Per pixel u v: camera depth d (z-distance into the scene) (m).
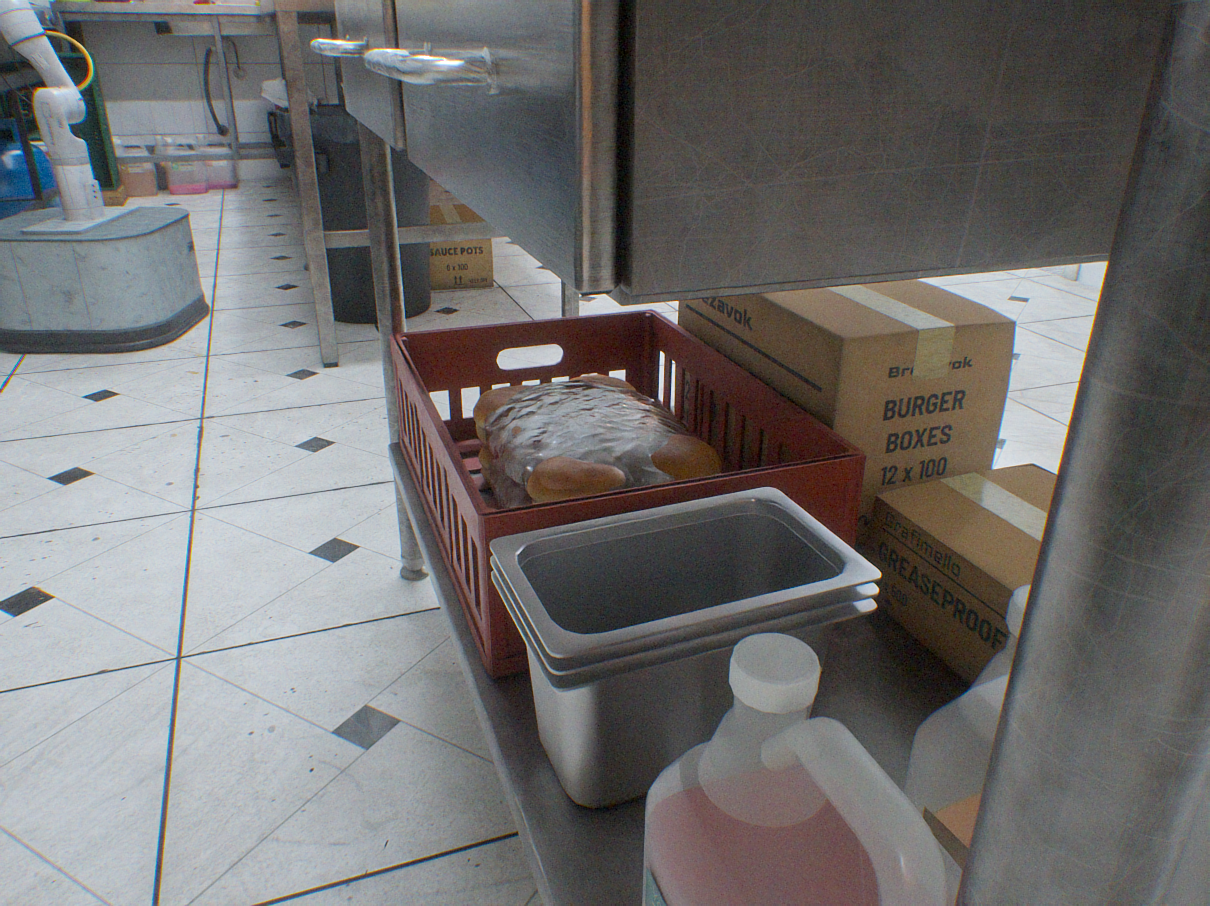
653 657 0.637
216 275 3.175
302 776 1.055
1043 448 1.917
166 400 2.110
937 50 0.350
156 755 1.083
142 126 4.917
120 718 1.140
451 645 1.283
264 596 1.388
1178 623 0.151
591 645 0.603
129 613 1.344
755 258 0.358
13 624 1.317
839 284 0.391
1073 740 0.168
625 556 0.767
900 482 1.061
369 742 1.107
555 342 1.322
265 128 5.127
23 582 1.416
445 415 2.046
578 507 0.803
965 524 0.880
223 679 1.211
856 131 0.352
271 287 3.036
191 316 2.625
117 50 4.744
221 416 2.027
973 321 1.013
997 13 0.353
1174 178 0.133
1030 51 0.365
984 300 2.983
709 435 1.229
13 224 2.443
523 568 0.719
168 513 1.621
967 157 0.374
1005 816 0.187
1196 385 0.137
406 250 2.623
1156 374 0.141
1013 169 0.385
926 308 1.057
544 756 0.756
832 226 0.365
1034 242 0.404
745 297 1.136
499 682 0.842
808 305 1.064
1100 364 0.151
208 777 1.052
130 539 1.538
